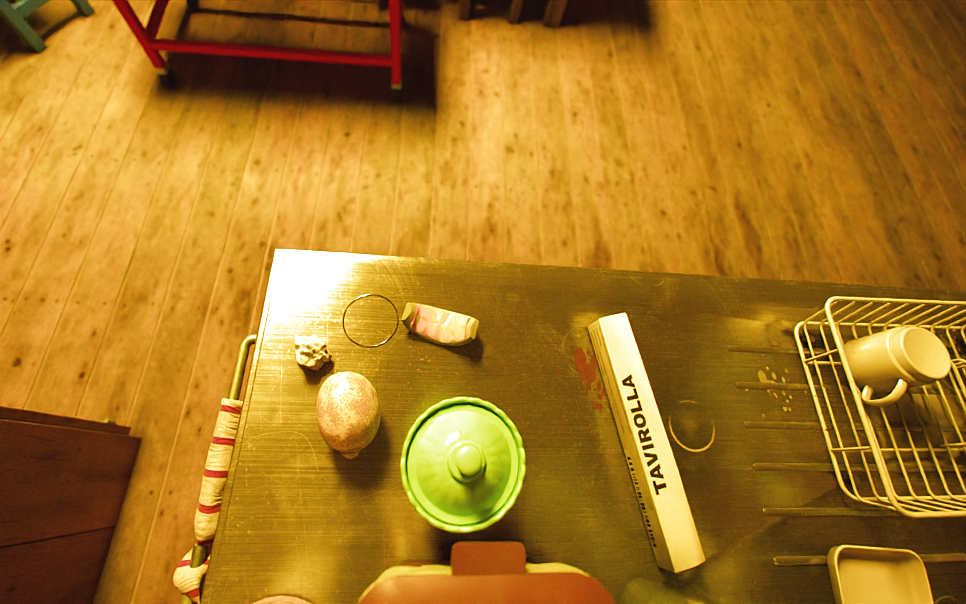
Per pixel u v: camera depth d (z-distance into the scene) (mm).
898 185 2106
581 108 2047
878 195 2064
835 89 2332
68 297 1446
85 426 1085
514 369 637
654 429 582
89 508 1115
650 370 661
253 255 1575
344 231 1655
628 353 620
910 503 591
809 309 738
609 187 1886
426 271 681
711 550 574
